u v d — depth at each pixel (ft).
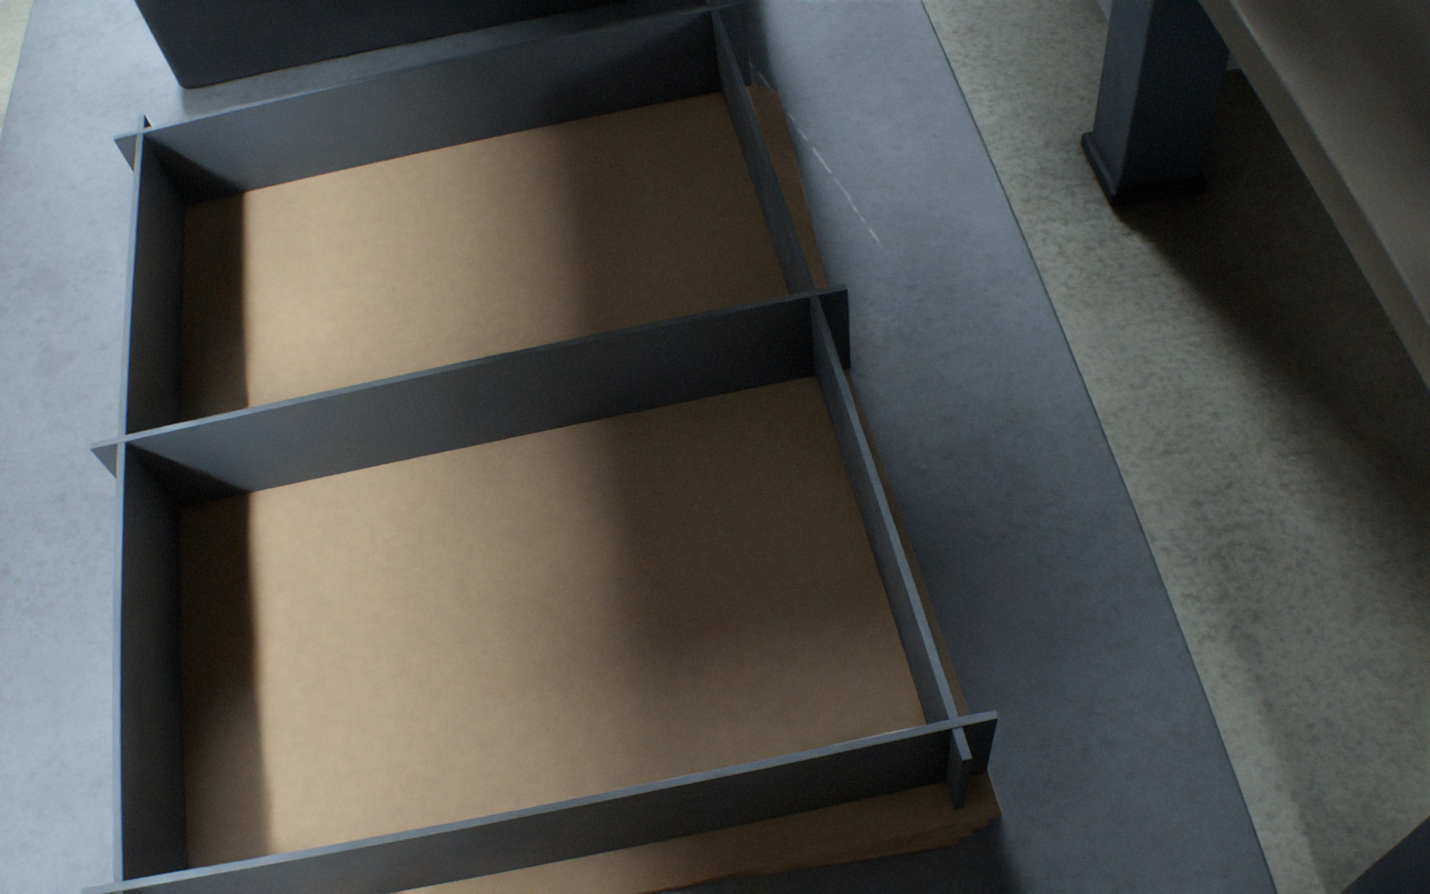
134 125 2.222
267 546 1.701
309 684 1.594
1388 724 2.113
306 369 1.848
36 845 1.552
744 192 1.946
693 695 1.544
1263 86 1.987
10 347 1.980
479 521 1.693
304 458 1.706
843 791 1.426
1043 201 2.759
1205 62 2.434
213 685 1.604
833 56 2.141
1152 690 1.537
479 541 1.677
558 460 1.730
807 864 1.457
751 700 1.535
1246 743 2.122
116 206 2.119
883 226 1.940
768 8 2.218
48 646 1.697
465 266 1.919
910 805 1.454
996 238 1.910
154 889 1.319
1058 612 1.600
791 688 1.538
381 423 1.676
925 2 3.120
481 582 1.646
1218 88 2.496
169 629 1.609
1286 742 2.116
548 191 1.983
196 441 1.634
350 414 1.649
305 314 1.901
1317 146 1.863
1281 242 2.651
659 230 1.921
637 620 1.601
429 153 2.051
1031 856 1.450
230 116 1.916
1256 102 2.863
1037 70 2.967
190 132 1.924
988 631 1.595
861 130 2.046
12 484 1.841
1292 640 2.206
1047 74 2.957
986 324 1.832
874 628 1.568
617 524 1.672
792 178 1.979
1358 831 2.027
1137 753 1.499
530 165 2.015
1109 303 2.606
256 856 1.485
